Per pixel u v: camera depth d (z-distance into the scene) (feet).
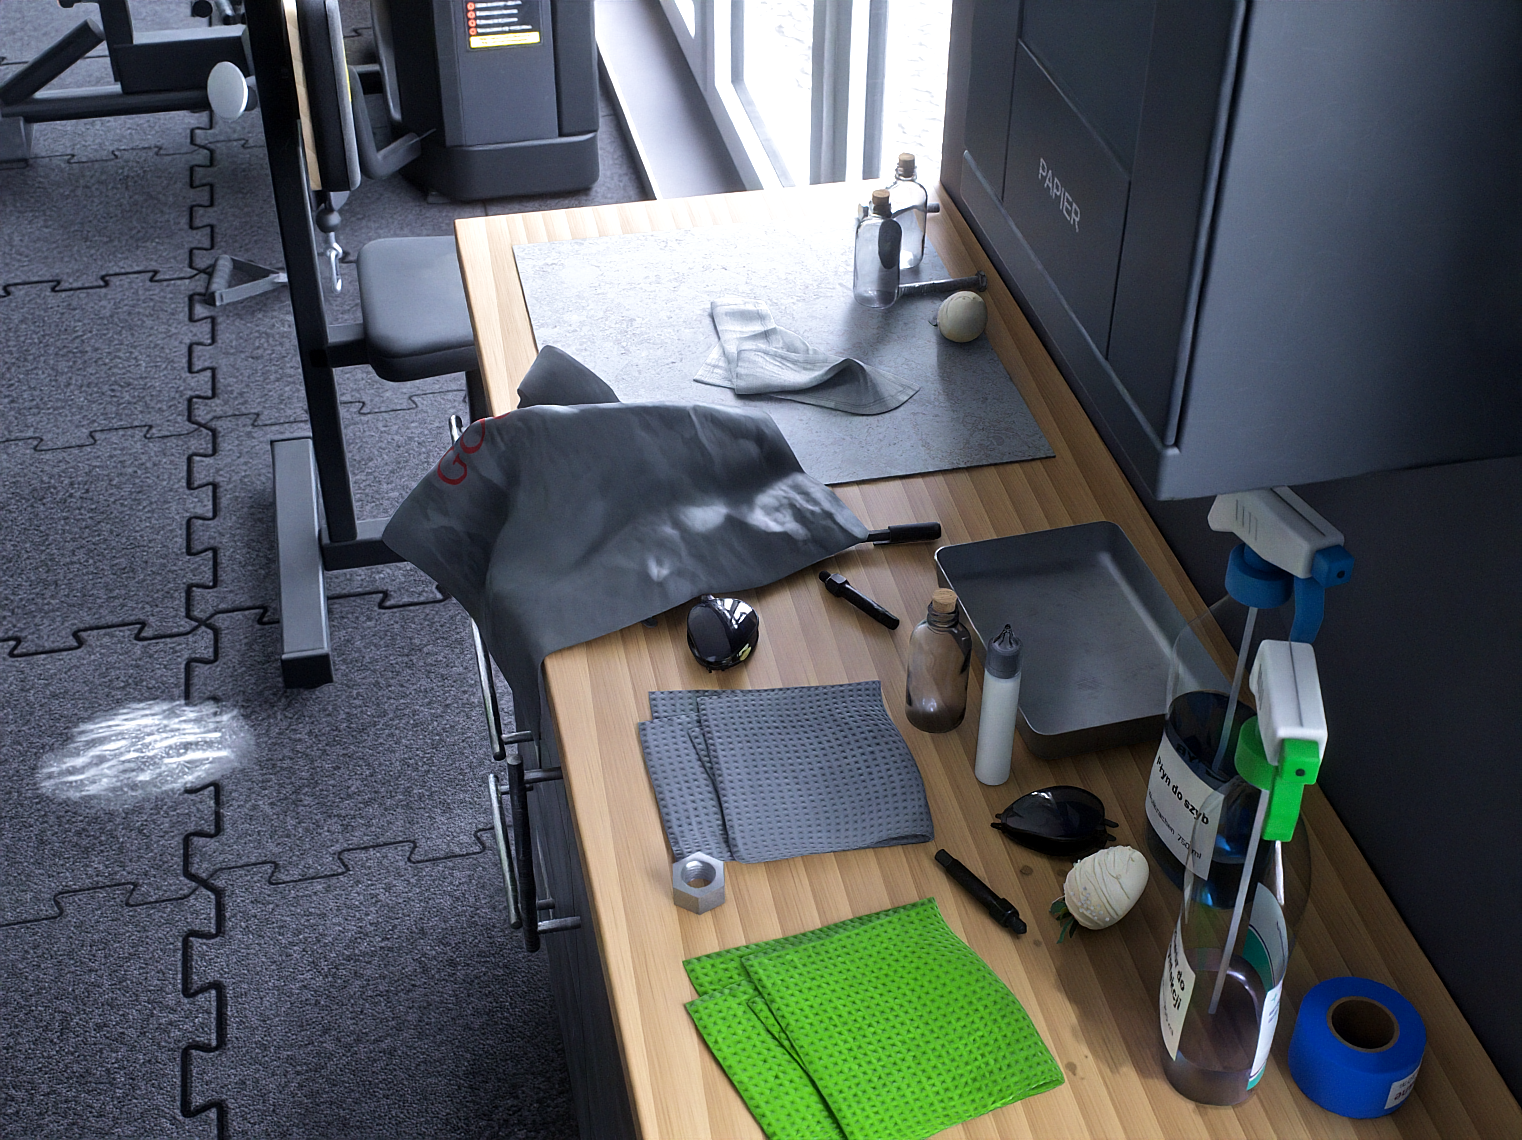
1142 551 4.723
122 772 8.317
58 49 12.487
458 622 9.105
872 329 5.491
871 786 4.065
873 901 3.843
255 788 8.248
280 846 7.990
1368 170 2.548
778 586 4.608
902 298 5.625
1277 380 2.727
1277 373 2.719
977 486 4.926
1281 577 3.419
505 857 6.248
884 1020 3.592
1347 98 2.475
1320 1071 3.428
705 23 12.540
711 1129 3.427
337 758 8.393
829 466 4.974
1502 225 2.649
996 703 3.954
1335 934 3.786
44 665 8.848
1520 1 2.444
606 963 3.728
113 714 8.598
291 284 8.251
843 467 4.971
